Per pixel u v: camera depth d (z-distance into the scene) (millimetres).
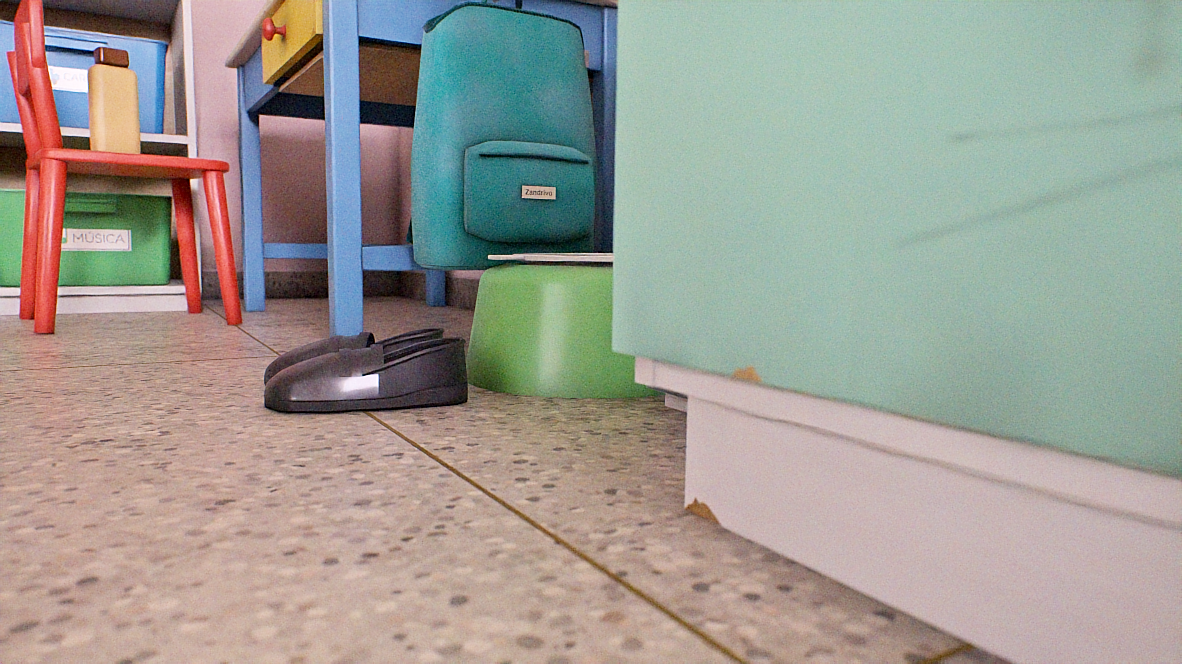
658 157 424
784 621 353
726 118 377
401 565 408
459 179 1067
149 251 1805
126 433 676
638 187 441
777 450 428
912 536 358
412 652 322
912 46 290
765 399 391
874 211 307
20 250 1686
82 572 394
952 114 277
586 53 1171
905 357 297
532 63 1112
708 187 390
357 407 768
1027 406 259
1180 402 222
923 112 287
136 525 460
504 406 810
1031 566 312
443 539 444
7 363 1040
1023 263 258
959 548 338
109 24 1996
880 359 307
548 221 1109
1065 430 249
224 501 504
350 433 686
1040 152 252
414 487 538
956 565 340
